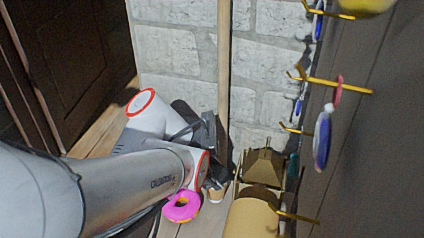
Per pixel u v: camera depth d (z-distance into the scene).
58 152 2.014
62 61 1.899
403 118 0.154
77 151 2.051
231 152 0.968
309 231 0.365
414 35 0.157
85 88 2.208
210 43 0.757
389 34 0.195
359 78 0.251
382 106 0.186
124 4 4.103
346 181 0.239
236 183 0.717
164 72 0.845
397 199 0.145
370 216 0.176
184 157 0.526
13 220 0.203
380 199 0.166
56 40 1.822
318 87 0.496
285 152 0.915
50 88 1.800
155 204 0.498
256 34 0.715
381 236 0.157
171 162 0.461
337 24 0.408
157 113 0.646
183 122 0.703
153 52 0.810
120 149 0.588
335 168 0.284
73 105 2.076
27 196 0.213
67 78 1.967
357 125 0.234
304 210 0.431
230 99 0.844
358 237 0.191
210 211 0.850
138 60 0.841
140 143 0.594
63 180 0.242
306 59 0.722
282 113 0.831
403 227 0.135
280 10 0.666
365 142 0.208
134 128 0.616
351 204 0.216
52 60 1.803
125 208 0.319
